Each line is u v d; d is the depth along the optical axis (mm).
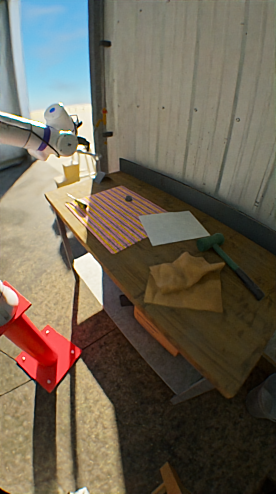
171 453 720
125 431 822
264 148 642
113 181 1258
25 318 811
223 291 597
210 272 657
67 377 1051
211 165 883
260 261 704
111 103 1248
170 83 817
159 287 605
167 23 626
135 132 1193
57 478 571
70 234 2192
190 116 828
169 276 618
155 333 1024
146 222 881
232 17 431
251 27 412
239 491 499
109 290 1337
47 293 1556
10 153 4584
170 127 967
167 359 974
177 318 526
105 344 1251
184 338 479
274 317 510
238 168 774
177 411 912
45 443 716
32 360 1097
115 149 1433
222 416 863
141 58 857
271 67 456
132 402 958
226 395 373
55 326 1329
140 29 744
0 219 2446
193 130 867
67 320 1377
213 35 529
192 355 441
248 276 611
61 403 917
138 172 1259
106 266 676
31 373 1027
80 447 729
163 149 1082
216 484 555
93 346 1234
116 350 1221
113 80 1090
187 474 620
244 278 605
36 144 568
